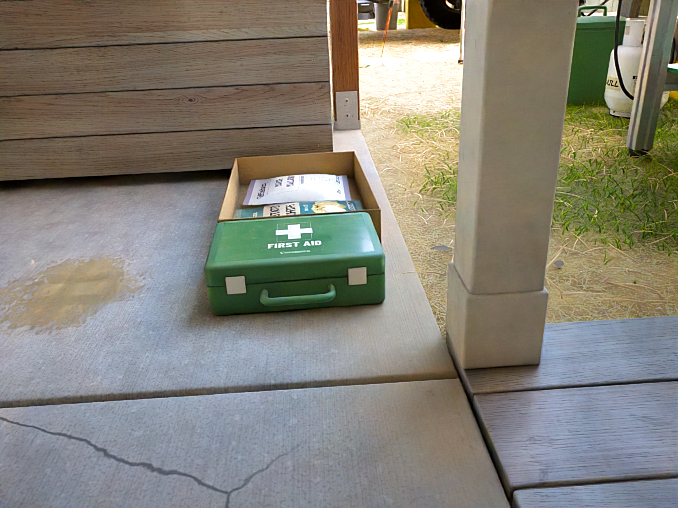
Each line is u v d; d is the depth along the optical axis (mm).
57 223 1268
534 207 641
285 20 1356
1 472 601
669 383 684
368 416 659
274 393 703
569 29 565
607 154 1585
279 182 1351
